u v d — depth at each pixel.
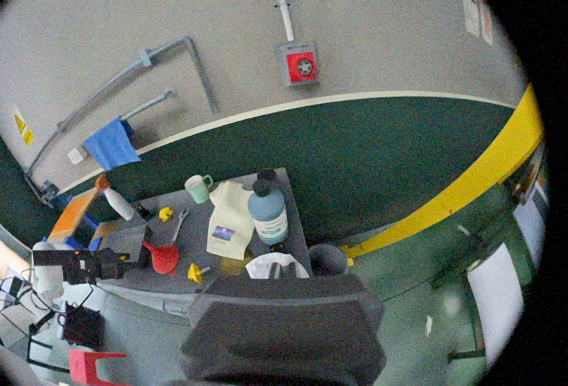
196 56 0.414
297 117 0.598
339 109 0.565
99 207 0.962
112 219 1.058
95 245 0.847
